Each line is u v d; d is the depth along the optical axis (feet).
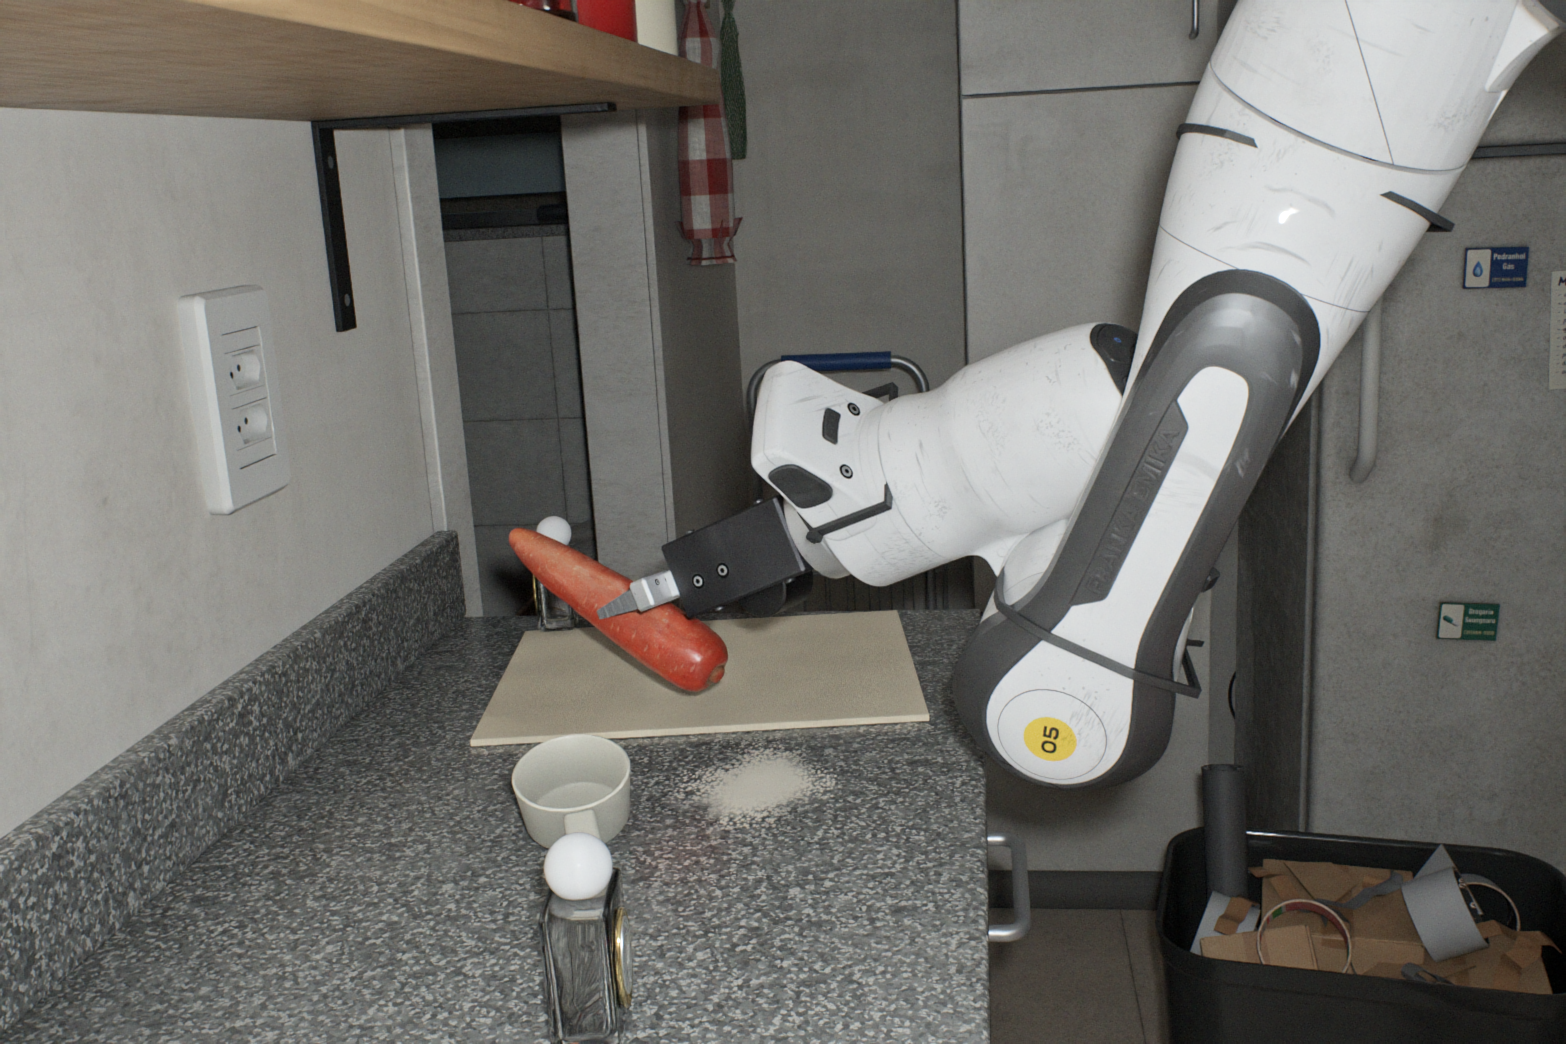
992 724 2.177
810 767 2.744
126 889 2.286
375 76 1.973
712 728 2.931
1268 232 1.879
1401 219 1.879
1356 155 1.838
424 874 2.403
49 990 2.092
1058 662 2.099
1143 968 7.462
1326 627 6.463
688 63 3.047
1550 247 5.975
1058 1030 6.977
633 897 2.288
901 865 2.343
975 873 2.303
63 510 2.269
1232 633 8.760
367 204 3.434
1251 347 1.871
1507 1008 4.220
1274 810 7.538
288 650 2.857
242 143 2.852
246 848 2.534
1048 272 7.080
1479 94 1.798
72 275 2.305
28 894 2.051
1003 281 7.117
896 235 8.460
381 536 3.471
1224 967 4.458
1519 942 4.595
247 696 2.677
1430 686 6.462
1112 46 6.803
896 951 2.089
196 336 2.616
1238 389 1.899
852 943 2.117
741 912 2.224
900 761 2.748
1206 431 1.927
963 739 2.834
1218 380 1.902
